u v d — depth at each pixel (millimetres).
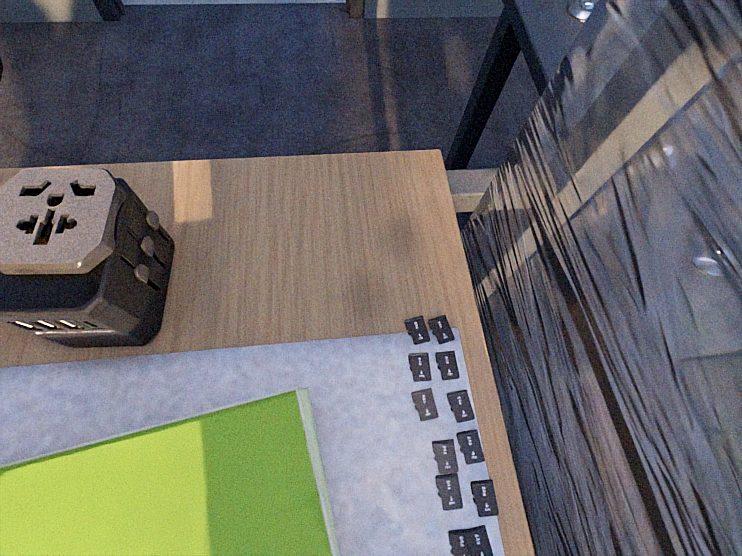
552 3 579
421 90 1444
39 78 1365
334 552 151
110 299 164
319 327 216
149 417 192
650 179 451
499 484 189
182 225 238
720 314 385
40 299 157
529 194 291
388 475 188
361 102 1402
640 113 220
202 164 257
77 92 1348
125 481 146
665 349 367
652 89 204
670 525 423
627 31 561
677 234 421
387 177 261
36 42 1436
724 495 410
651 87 204
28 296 157
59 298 157
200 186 250
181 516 143
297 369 206
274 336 213
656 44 199
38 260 155
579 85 509
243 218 242
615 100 229
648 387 484
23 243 157
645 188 445
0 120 1281
